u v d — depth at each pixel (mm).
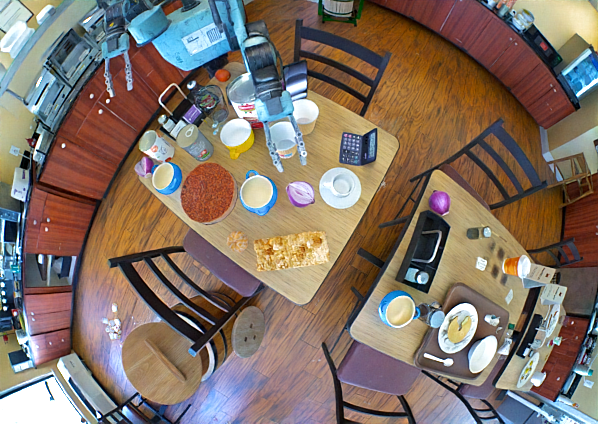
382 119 1420
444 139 1407
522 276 426
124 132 1140
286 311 1195
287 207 550
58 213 773
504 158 1403
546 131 1376
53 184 645
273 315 1189
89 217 1145
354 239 1273
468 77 1566
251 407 1058
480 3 799
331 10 1525
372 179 566
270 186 548
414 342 488
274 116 402
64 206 827
